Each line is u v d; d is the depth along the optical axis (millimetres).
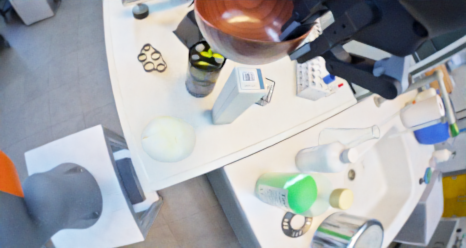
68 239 386
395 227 533
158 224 1101
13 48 1035
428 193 757
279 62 577
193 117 462
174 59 492
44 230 207
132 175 941
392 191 741
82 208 372
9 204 128
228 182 466
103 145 522
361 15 69
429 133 614
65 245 373
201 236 1147
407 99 781
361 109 627
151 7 524
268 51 143
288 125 522
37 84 1082
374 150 843
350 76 106
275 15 200
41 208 235
